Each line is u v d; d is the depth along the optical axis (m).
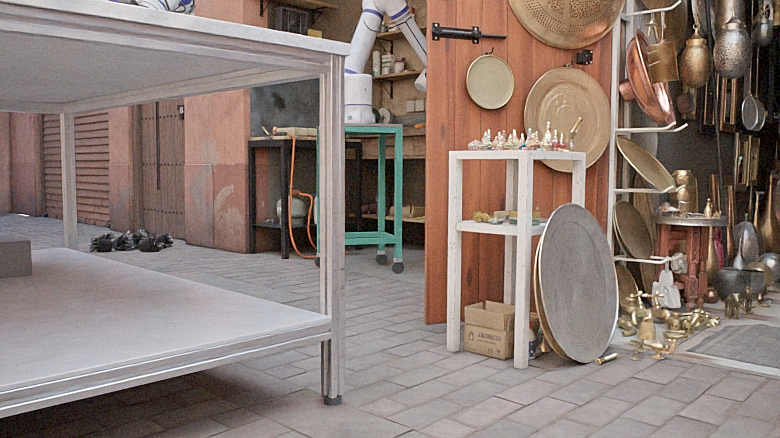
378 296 3.063
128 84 2.185
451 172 2.103
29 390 1.126
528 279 1.948
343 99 1.620
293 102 4.686
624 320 2.440
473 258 2.461
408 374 1.913
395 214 3.667
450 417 1.595
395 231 3.673
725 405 1.654
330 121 1.598
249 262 4.088
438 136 2.371
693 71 2.913
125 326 1.514
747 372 1.916
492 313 2.065
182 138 5.152
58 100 2.718
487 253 2.481
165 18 1.258
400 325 2.503
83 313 1.639
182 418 1.563
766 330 2.396
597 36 2.529
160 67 1.803
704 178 3.532
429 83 2.342
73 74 1.930
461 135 2.403
